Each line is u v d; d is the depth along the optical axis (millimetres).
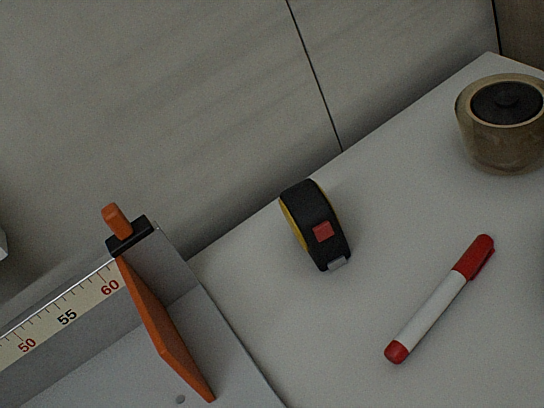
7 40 394
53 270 513
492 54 629
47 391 473
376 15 561
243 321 470
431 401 348
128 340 487
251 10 490
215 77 505
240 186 579
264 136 564
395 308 419
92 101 457
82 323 463
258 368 422
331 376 395
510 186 463
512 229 428
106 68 449
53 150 459
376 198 521
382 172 546
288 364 418
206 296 493
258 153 570
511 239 421
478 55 669
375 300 433
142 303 391
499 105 467
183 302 499
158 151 512
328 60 558
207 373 426
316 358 413
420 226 473
